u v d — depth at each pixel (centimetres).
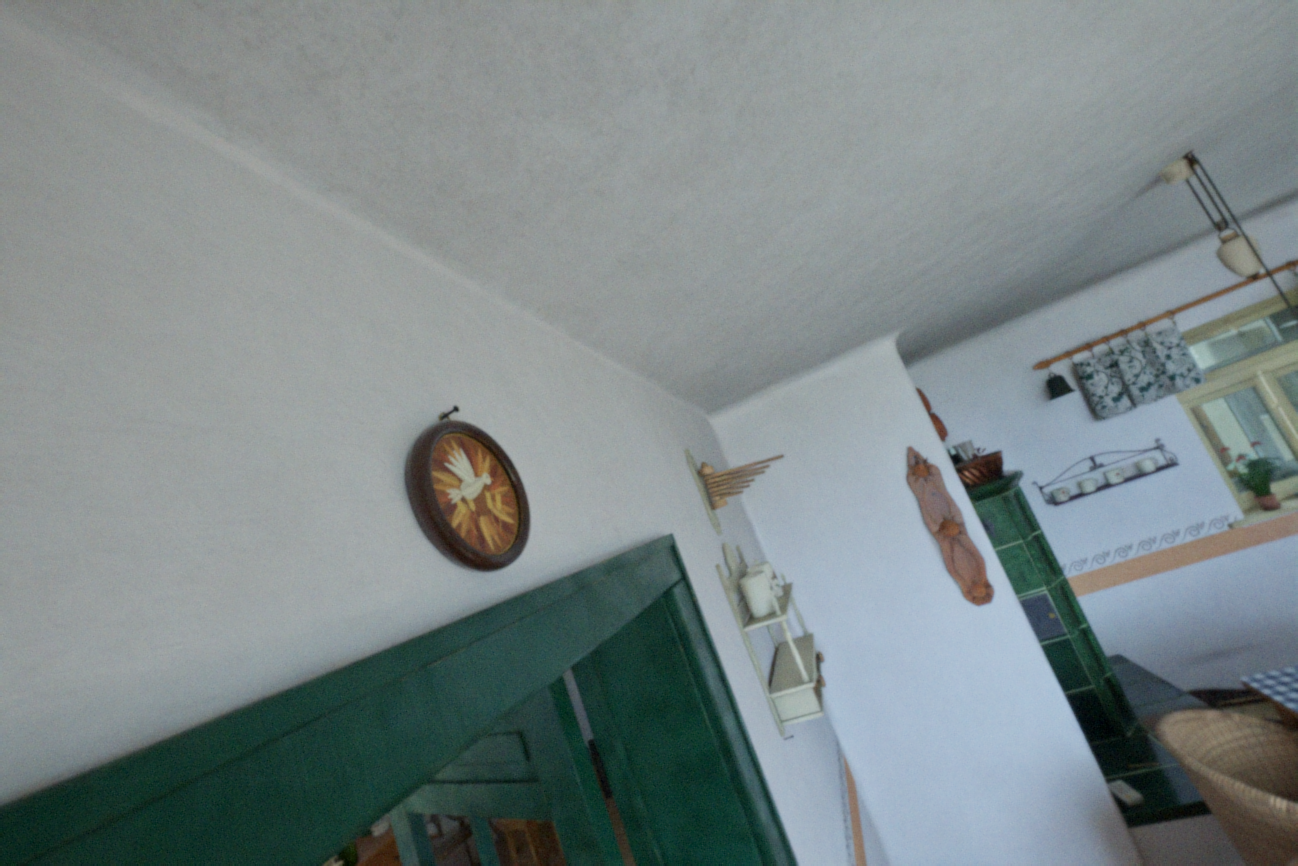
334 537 35.8
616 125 53.7
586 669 92.6
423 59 40.3
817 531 212.8
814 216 88.8
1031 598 228.6
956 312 215.4
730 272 97.4
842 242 103.6
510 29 40.6
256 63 36.4
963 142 83.8
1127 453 282.8
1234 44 86.6
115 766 19.9
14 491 22.4
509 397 67.2
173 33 33.1
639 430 118.1
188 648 25.8
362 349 45.7
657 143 58.3
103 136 32.2
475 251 64.3
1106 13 66.3
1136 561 279.2
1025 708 187.6
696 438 182.0
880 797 201.0
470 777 111.3
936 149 82.7
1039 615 227.7
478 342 65.5
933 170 89.1
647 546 84.1
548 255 70.8
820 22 51.0
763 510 220.0
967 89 70.6
